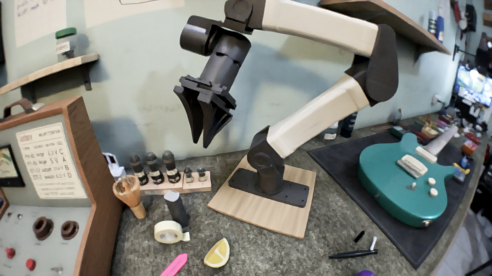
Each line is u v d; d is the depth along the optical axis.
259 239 0.329
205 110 0.269
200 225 0.354
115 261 0.247
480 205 0.798
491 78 0.728
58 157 0.217
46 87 0.303
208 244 0.315
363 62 0.272
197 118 0.317
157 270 0.252
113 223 0.296
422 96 0.909
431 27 0.503
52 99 0.326
